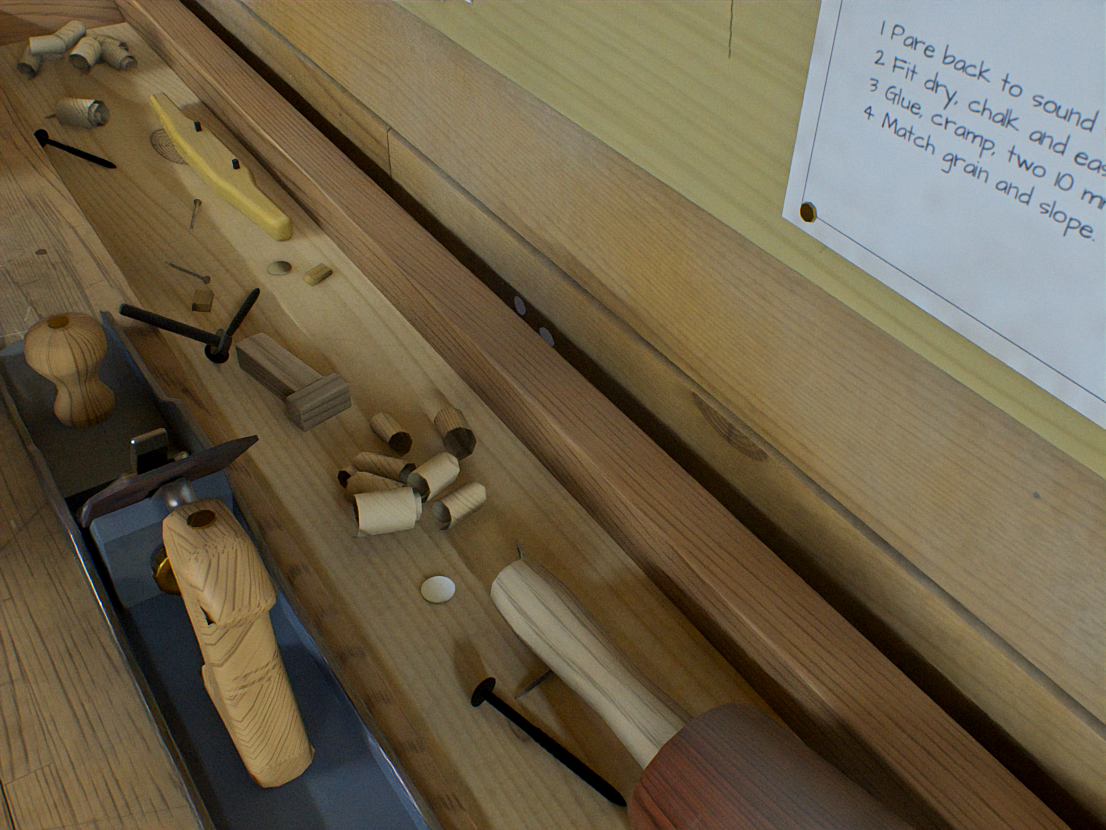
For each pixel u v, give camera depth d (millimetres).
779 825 383
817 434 510
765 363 525
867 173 401
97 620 498
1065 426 366
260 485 622
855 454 492
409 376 700
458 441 644
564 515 607
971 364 391
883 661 488
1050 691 442
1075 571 409
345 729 450
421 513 607
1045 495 409
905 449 464
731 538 544
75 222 766
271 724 416
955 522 454
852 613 535
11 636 491
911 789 441
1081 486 393
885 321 420
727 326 541
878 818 386
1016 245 357
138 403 608
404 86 765
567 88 553
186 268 793
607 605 559
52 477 505
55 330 561
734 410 561
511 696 515
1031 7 324
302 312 753
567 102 557
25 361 635
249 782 431
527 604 505
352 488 590
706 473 604
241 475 573
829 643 495
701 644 541
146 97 1013
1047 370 364
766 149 443
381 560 580
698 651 537
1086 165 326
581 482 603
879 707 469
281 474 629
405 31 734
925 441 452
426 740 497
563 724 504
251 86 945
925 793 438
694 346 572
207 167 873
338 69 859
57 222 766
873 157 396
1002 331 374
